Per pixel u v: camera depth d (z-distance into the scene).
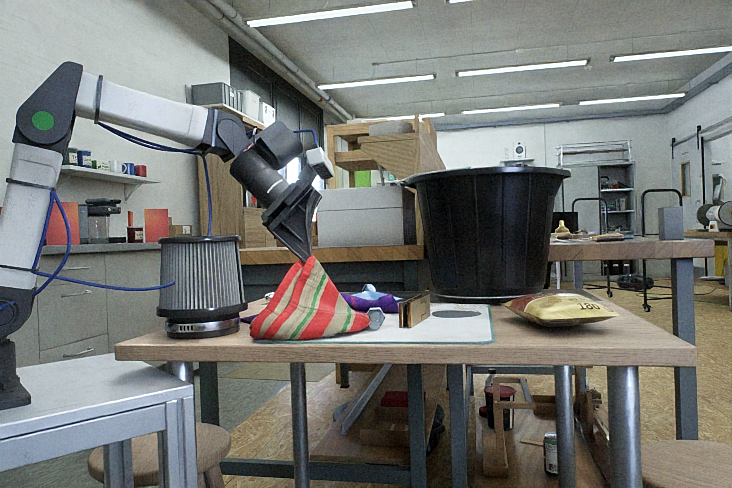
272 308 0.808
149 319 3.199
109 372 0.851
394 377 2.412
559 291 1.289
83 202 3.517
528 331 0.797
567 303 0.779
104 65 3.763
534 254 1.085
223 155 0.927
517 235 1.062
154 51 4.361
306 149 8.332
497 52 6.514
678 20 5.755
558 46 6.376
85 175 3.429
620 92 8.743
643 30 6.011
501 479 1.553
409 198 1.678
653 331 0.762
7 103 2.970
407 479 1.494
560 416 1.276
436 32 5.841
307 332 0.771
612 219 9.393
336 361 0.746
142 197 4.138
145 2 4.264
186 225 4.331
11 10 3.017
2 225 0.735
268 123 5.656
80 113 0.797
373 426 1.789
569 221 5.074
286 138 0.915
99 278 2.791
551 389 3.020
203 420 1.609
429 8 5.213
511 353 0.699
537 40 6.203
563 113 9.536
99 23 3.728
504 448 1.698
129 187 3.988
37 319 2.392
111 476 0.963
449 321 0.895
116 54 3.894
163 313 0.835
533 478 1.551
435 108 9.380
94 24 3.678
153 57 4.345
